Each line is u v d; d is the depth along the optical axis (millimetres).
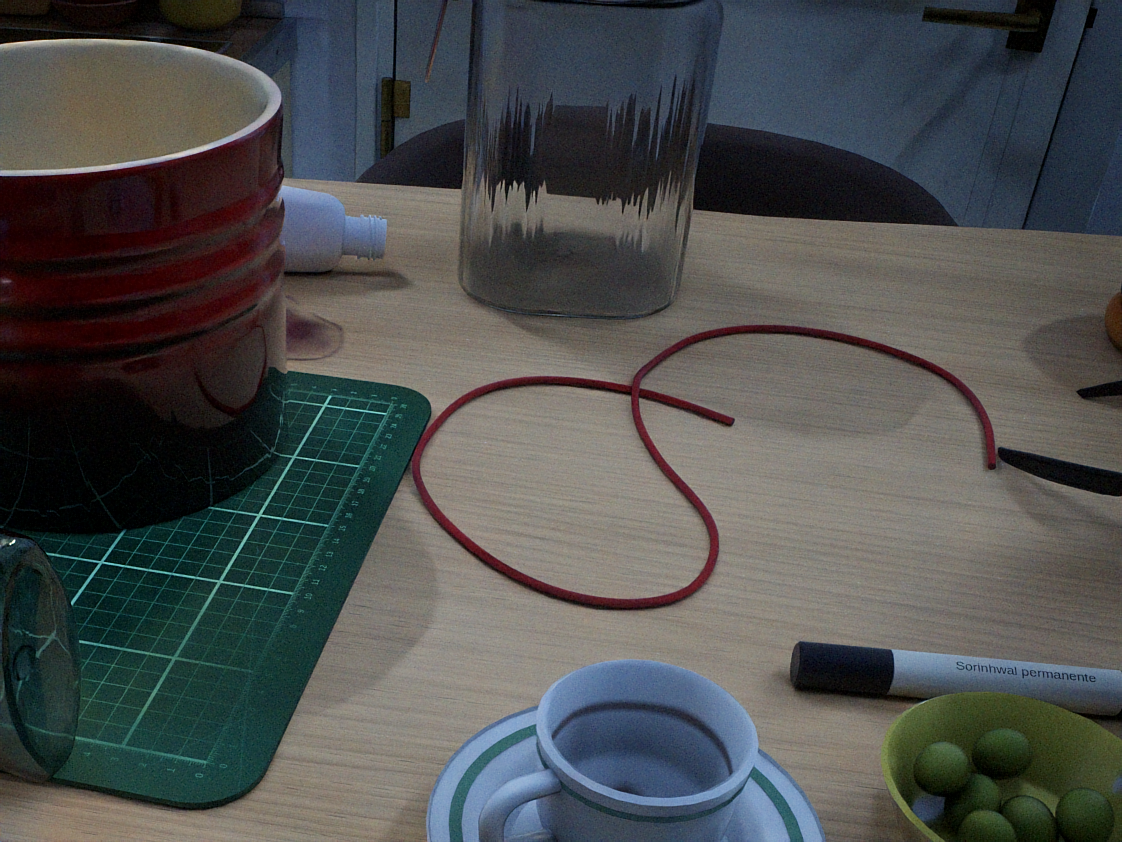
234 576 531
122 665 488
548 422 637
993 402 667
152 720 466
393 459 601
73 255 473
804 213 1076
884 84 1607
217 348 526
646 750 426
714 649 509
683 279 769
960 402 665
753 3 1595
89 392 509
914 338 719
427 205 845
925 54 1572
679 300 746
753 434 634
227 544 548
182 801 436
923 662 480
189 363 520
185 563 537
